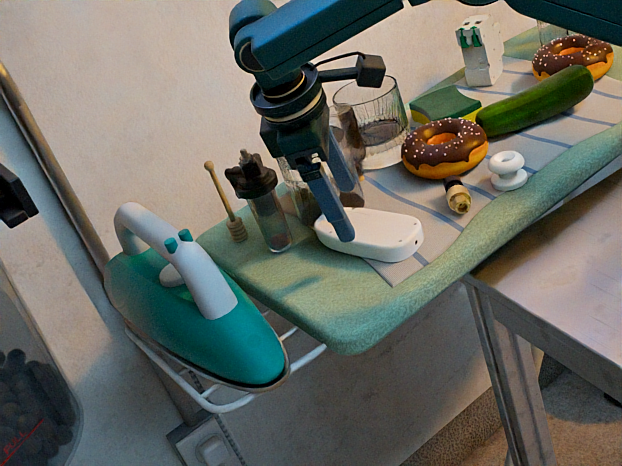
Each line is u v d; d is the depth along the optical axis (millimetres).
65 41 998
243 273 929
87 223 1054
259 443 1367
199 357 807
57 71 1002
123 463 1221
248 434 1347
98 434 1182
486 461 1700
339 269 877
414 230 854
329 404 1436
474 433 1715
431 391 1588
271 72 678
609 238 856
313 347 1376
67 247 1074
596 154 918
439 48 1351
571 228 890
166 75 1086
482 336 932
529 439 990
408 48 1312
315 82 748
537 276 841
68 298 1095
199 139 1141
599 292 793
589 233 873
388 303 803
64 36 995
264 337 773
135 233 846
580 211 911
